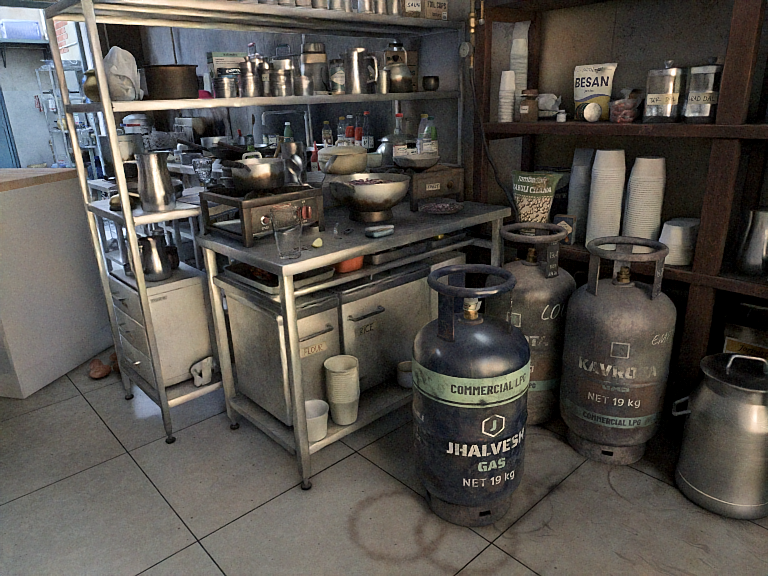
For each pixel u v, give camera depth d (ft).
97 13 6.476
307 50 8.139
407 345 7.093
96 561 5.037
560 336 6.421
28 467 6.408
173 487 5.977
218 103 6.241
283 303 5.174
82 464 6.424
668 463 6.059
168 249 7.281
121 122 18.266
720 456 5.146
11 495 5.950
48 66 21.386
